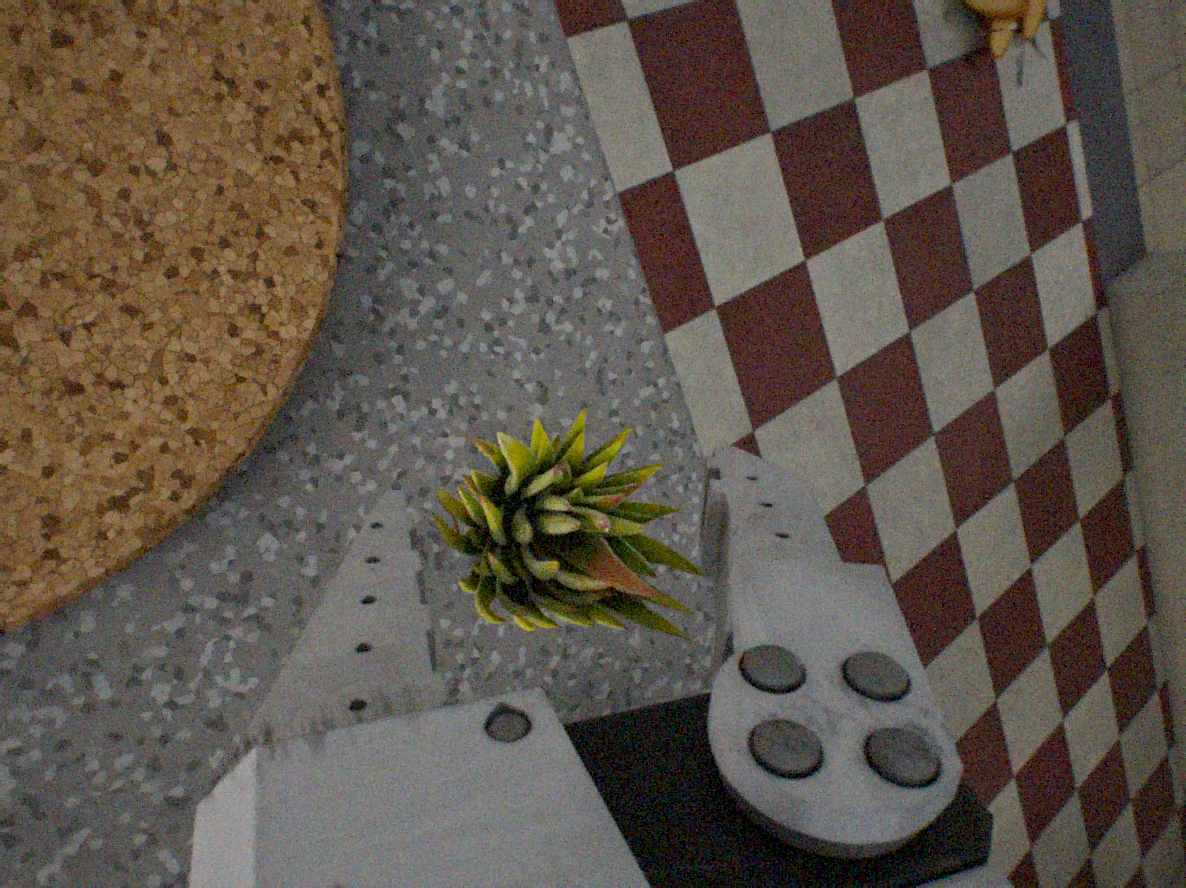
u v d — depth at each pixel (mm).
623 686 224
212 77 149
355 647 99
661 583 229
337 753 76
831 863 72
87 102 139
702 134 1209
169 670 164
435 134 184
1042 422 1751
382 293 181
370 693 92
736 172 1249
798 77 1302
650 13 1146
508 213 195
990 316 1622
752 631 87
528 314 200
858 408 1436
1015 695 1776
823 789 70
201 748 168
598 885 65
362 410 180
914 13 1436
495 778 74
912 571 1552
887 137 1423
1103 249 1829
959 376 1583
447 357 190
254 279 155
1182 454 1874
